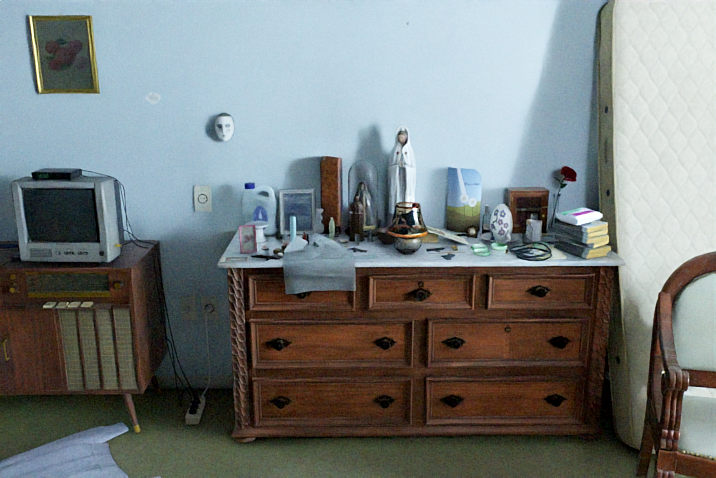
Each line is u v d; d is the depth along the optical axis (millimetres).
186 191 3145
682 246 2824
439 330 2799
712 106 2820
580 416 2888
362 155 3111
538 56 3006
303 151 3103
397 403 2884
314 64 3003
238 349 2799
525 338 2813
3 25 2944
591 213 2750
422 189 3156
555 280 2748
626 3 2775
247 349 2812
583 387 2852
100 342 2867
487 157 3121
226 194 3151
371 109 3057
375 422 2890
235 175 3128
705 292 2440
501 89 3042
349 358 2827
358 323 2779
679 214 2826
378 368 2842
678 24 2787
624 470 2731
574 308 2759
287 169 3124
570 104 3063
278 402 2840
